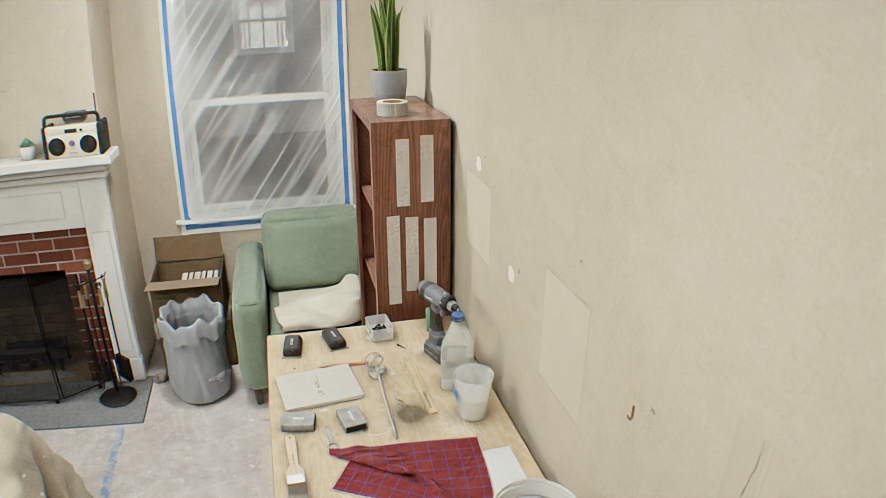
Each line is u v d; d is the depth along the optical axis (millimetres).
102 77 3042
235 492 2651
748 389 896
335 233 3498
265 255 3474
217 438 2998
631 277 1222
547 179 1578
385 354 2244
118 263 3191
